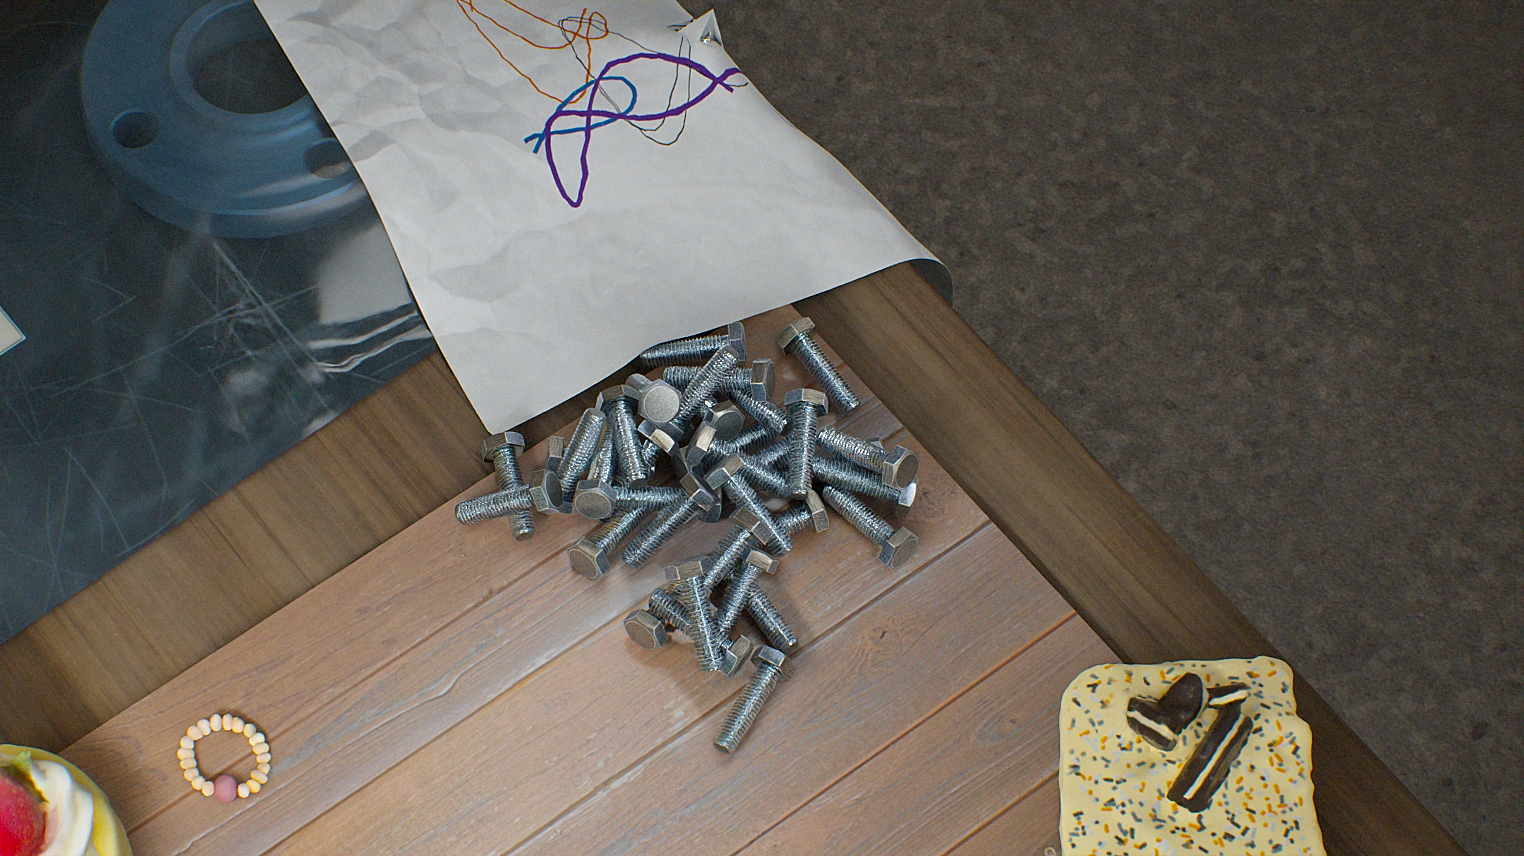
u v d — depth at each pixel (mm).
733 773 1044
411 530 1085
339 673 1057
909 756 1050
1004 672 1067
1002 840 1036
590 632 1068
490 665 1061
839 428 1112
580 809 1036
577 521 1089
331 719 1048
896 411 1120
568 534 1087
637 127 1158
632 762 1045
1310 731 1014
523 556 1082
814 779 1044
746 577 1060
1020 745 1053
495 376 1119
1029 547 1094
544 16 1179
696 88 1156
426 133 1144
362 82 1151
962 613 1077
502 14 1177
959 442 1114
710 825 1035
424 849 1026
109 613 1068
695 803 1038
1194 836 994
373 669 1058
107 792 1032
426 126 1145
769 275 1142
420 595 1073
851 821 1037
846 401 1108
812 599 1078
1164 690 1018
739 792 1041
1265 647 1078
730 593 1060
